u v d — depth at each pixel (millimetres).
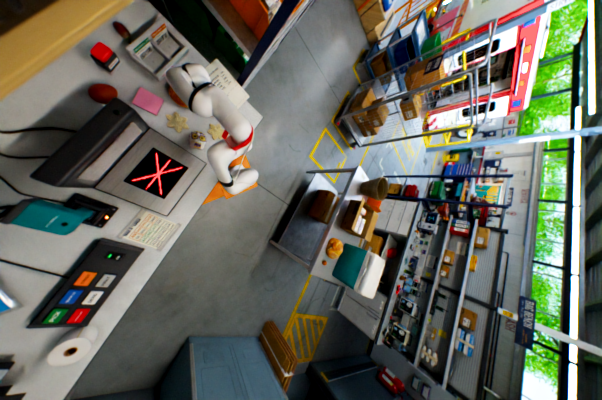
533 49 3344
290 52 2008
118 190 597
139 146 619
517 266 4916
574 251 3642
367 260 1395
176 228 750
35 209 408
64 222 439
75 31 226
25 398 541
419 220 3082
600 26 5188
